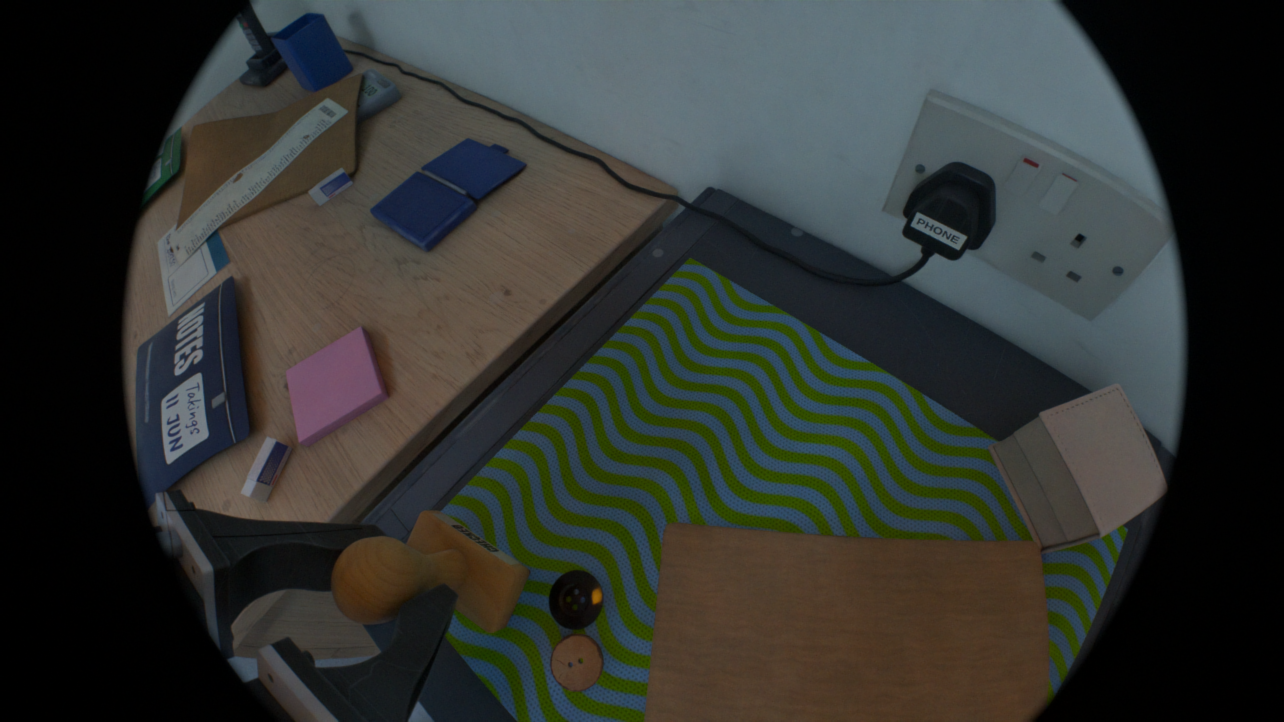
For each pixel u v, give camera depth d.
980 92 0.212
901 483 0.256
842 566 0.234
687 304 0.331
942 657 0.207
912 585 0.225
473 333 0.375
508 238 0.425
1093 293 0.230
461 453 0.292
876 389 0.286
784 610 0.227
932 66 0.219
